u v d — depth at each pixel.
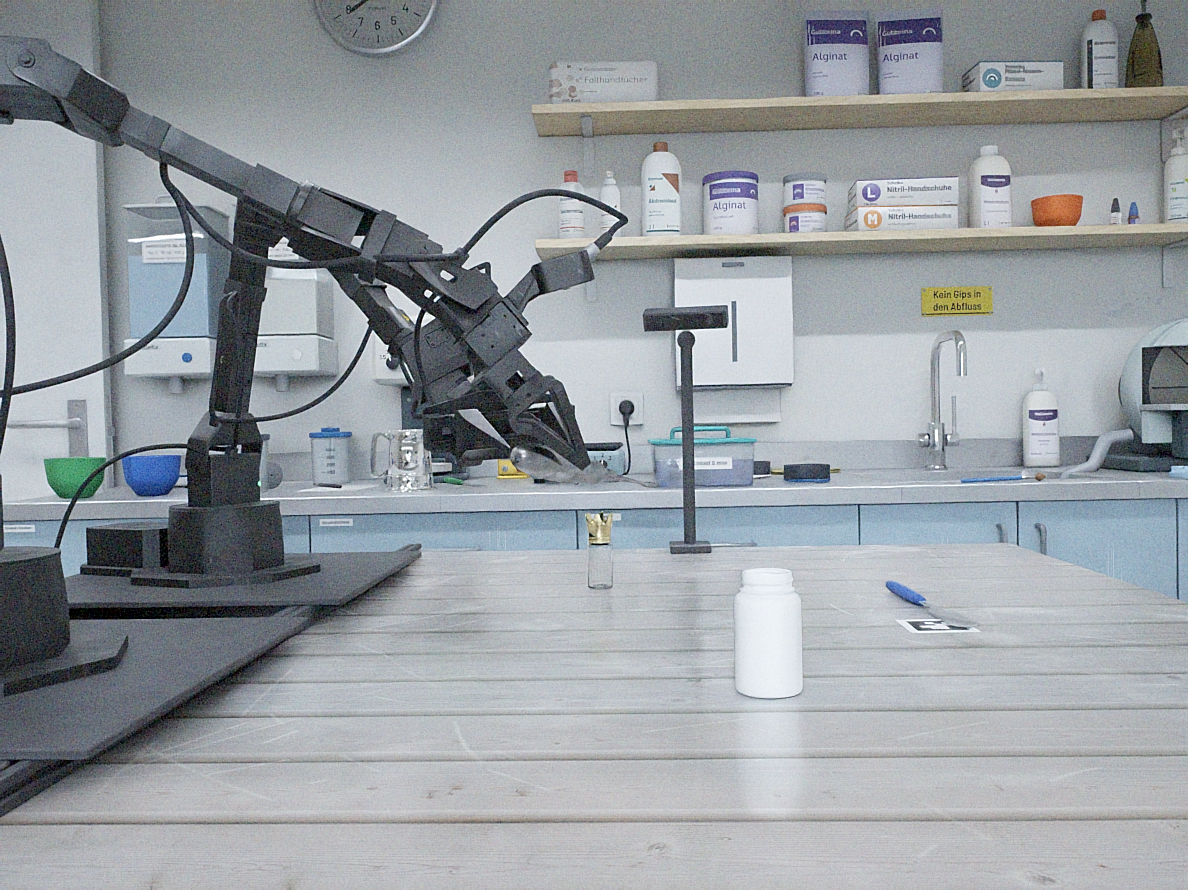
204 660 0.777
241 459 1.240
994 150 2.426
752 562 1.431
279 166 2.570
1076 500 1.935
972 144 2.532
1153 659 0.828
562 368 2.567
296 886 0.452
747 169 2.545
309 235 0.826
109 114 0.761
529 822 0.518
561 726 0.680
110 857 0.487
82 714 0.635
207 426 1.195
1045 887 0.436
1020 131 2.528
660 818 0.520
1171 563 1.933
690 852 0.478
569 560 1.492
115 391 2.593
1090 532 1.935
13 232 2.412
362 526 1.965
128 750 0.649
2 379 2.418
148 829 0.520
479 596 1.198
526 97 2.552
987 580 1.235
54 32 2.407
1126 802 0.528
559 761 0.610
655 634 0.965
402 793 0.563
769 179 2.544
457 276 0.848
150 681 0.715
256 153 2.570
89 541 1.269
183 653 0.802
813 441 2.543
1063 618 0.999
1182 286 2.529
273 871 0.468
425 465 2.073
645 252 2.454
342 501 1.952
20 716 0.634
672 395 2.563
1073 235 2.344
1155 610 1.029
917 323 2.545
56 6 2.406
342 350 2.578
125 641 0.818
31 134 2.409
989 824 0.504
